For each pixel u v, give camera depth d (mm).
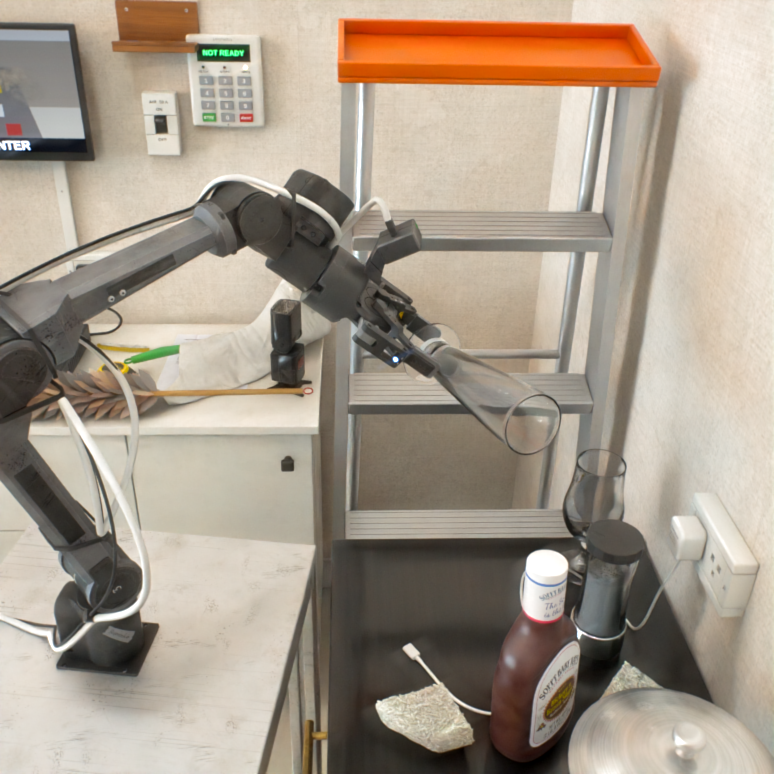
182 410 1600
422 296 1914
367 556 1191
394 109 1704
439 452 2132
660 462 1171
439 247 1154
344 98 1062
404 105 1701
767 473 873
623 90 1099
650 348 1210
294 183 904
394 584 1145
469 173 1776
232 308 1910
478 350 1373
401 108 1704
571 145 1633
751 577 896
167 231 835
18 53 1565
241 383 1675
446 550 1206
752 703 906
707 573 957
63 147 1654
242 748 887
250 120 1677
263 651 999
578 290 1309
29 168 1735
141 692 945
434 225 1163
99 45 1622
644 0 1233
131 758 874
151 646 1002
